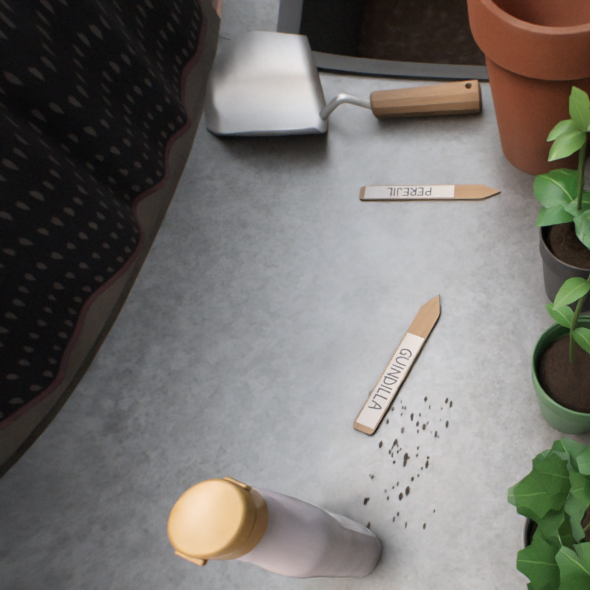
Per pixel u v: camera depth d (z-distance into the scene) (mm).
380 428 371
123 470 363
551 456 201
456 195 464
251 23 567
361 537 288
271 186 479
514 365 391
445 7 756
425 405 378
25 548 344
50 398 479
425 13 752
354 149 497
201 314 418
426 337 400
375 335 406
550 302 415
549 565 185
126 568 335
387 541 337
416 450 363
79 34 530
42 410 475
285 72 501
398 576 327
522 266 431
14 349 445
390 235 449
